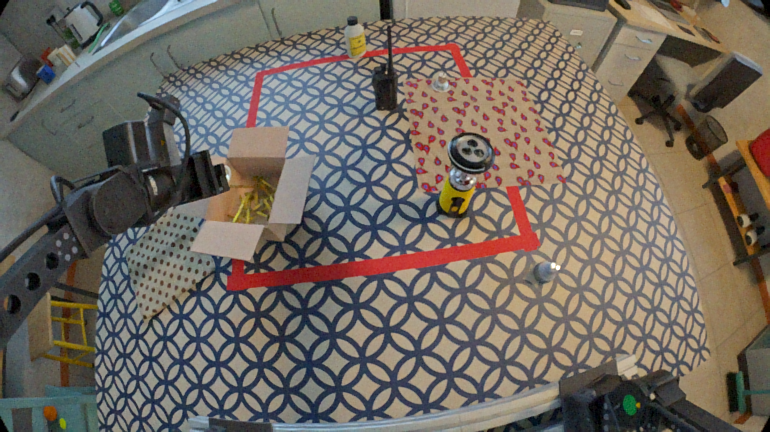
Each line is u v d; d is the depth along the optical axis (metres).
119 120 1.089
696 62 1.241
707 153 1.307
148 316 0.516
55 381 0.910
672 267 0.503
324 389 0.469
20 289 0.108
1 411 0.266
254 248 0.481
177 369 0.481
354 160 0.659
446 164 0.641
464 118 0.694
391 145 0.671
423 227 0.586
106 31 0.885
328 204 0.618
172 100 0.313
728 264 1.087
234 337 0.511
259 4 0.843
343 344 0.502
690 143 1.471
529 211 0.587
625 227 0.555
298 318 0.525
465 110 0.705
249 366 0.488
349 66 0.800
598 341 0.464
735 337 0.897
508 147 0.654
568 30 1.047
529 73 0.765
